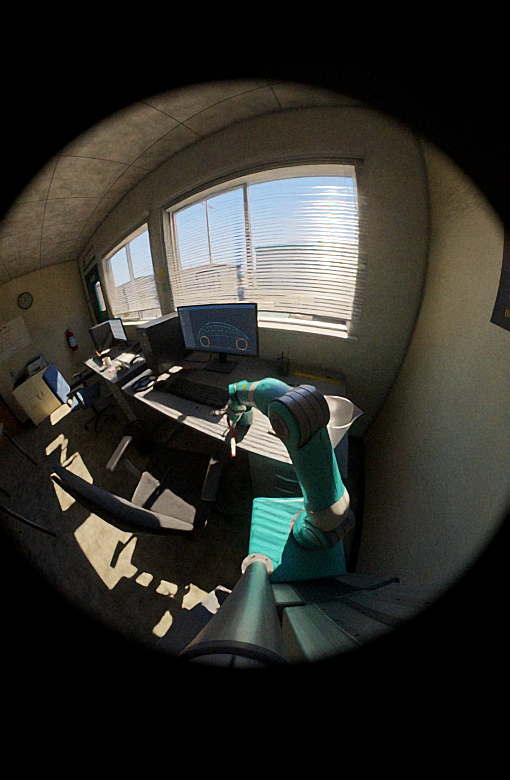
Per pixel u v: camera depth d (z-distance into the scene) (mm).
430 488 305
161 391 956
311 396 238
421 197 257
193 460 836
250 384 385
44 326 1485
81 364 2401
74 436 1328
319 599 105
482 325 189
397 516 405
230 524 836
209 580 492
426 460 394
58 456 1021
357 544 557
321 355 1045
